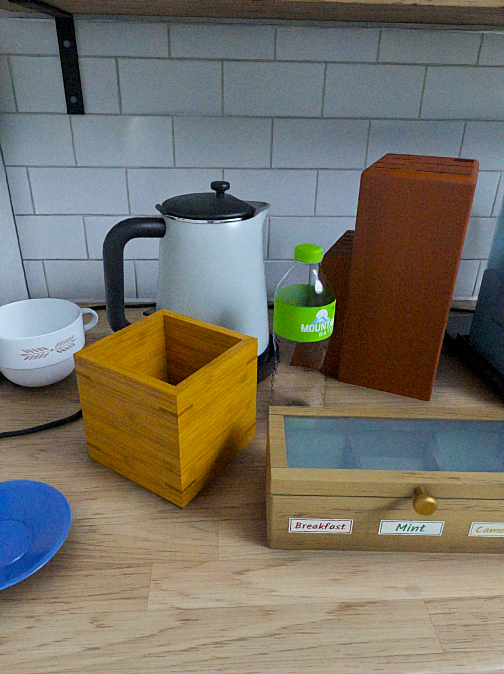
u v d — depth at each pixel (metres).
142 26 0.713
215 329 0.528
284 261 0.882
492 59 0.759
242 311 0.628
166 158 0.794
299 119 0.780
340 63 0.749
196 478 0.482
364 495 0.409
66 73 0.729
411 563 0.429
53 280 0.873
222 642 0.366
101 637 0.368
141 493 0.493
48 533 0.433
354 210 0.849
